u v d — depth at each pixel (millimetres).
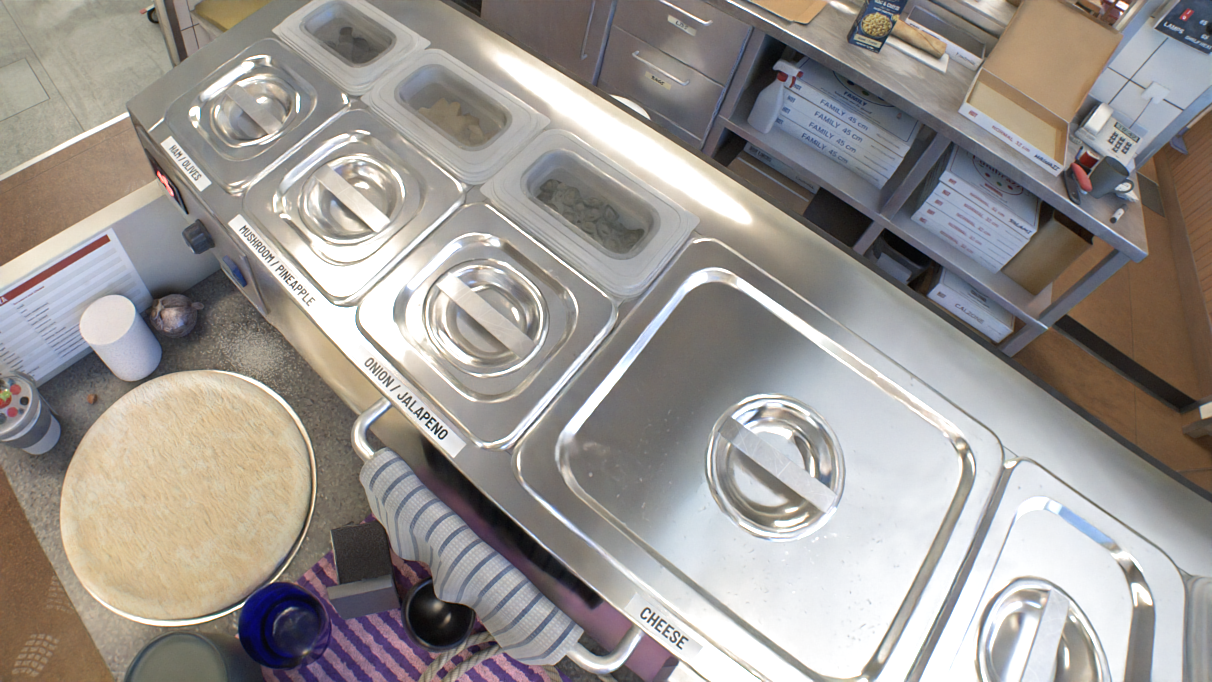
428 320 476
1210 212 2737
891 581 366
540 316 479
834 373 452
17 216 1817
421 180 547
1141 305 2471
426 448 446
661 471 415
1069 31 1589
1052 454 407
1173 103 1548
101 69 2423
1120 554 358
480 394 446
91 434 641
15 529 1194
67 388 685
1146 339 2309
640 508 401
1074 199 1352
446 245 508
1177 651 324
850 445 421
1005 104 1648
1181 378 2170
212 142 576
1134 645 330
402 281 489
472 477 414
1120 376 2127
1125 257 1335
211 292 832
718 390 447
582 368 452
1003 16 1749
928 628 340
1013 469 395
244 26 679
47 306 633
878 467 411
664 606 361
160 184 677
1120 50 1586
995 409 430
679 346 467
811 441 434
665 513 399
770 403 439
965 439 411
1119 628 337
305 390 760
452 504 497
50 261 610
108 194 1964
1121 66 1605
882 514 392
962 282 1805
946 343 469
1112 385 2087
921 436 422
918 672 326
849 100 1871
